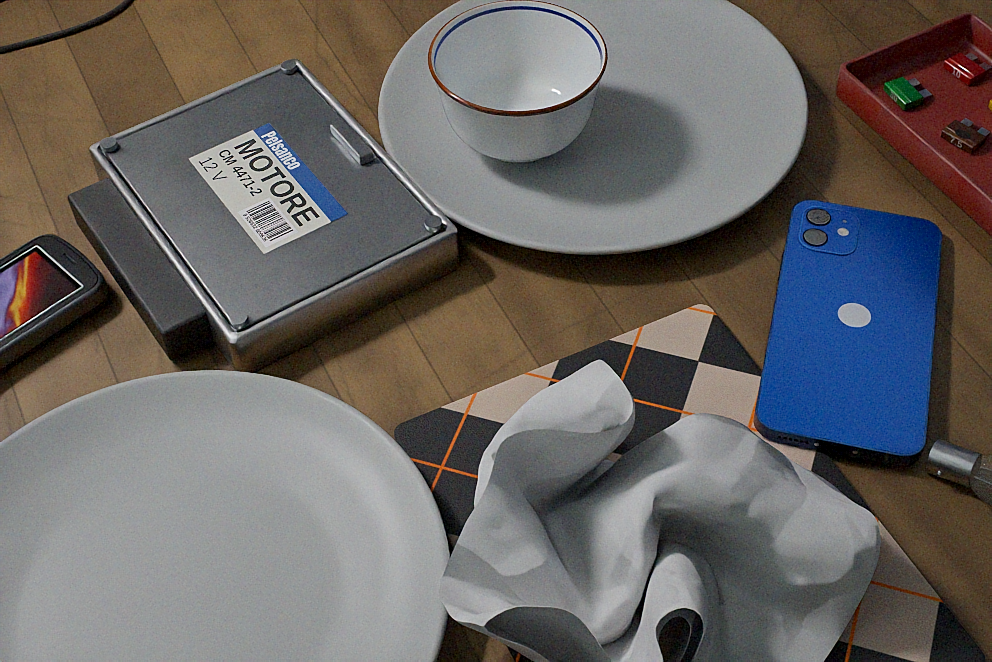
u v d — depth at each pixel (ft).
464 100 2.224
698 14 2.596
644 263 2.266
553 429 1.728
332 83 2.580
